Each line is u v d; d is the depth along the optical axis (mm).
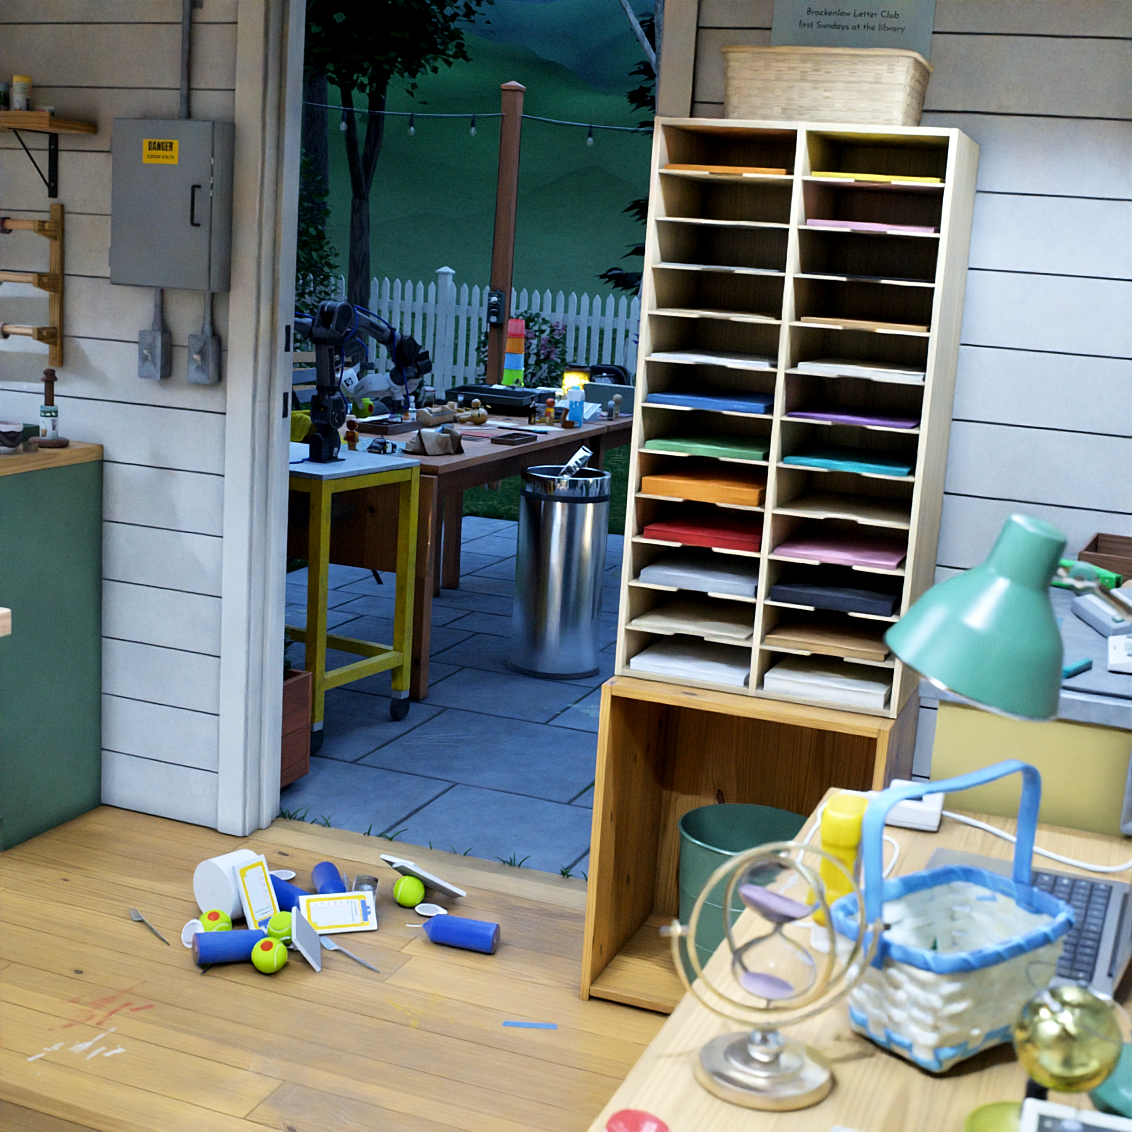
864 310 2983
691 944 1235
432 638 5663
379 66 10970
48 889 3318
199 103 3420
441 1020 2874
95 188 3549
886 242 2948
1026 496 2939
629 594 2915
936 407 2732
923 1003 1262
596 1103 2625
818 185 2800
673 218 2757
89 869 3436
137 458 3626
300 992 2944
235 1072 2643
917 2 2861
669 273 2891
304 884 3441
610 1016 2932
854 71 2653
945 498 2992
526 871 3583
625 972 3050
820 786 3165
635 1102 1223
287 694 3904
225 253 3414
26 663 3491
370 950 3142
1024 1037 1155
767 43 2971
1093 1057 1129
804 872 1218
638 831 3157
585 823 3926
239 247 3426
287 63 3385
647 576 2894
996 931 1407
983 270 2914
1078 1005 1145
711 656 3003
